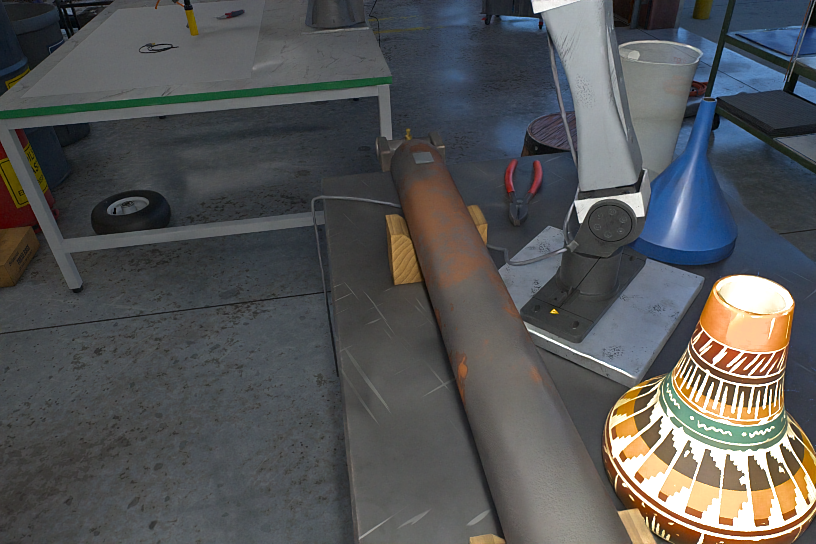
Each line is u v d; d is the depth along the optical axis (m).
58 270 2.432
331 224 0.888
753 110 3.045
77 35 2.633
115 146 3.454
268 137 3.471
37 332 2.117
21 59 2.820
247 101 1.980
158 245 2.557
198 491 1.562
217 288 2.287
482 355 0.485
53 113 1.899
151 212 2.559
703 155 0.748
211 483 1.581
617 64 0.552
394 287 0.756
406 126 3.522
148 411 1.794
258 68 2.125
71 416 1.791
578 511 0.364
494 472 0.415
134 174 3.139
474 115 3.619
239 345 2.018
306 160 3.194
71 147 3.468
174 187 2.997
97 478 1.608
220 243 2.550
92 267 2.440
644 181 0.605
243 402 1.808
